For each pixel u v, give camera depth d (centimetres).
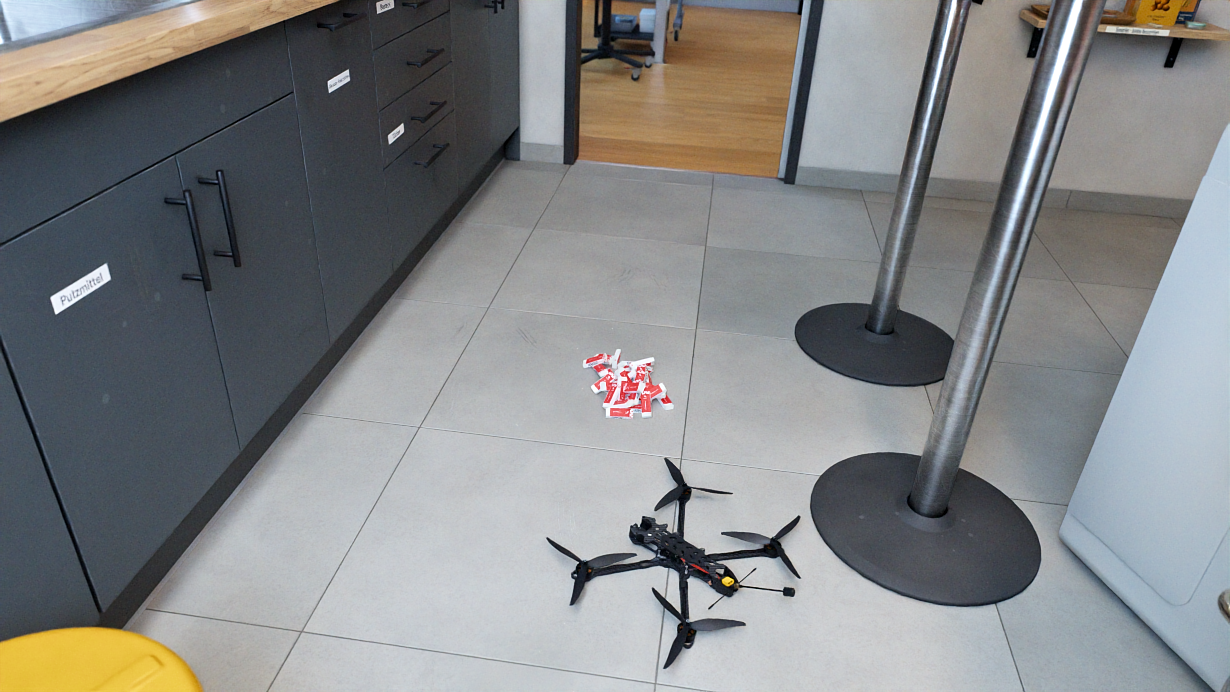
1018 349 239.6
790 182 350.3
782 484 183.5
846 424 204.1
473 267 269.5
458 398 206.1
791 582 158.9
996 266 142.1
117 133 118.3
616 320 243.6
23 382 106.5
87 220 114.4
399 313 241.4
